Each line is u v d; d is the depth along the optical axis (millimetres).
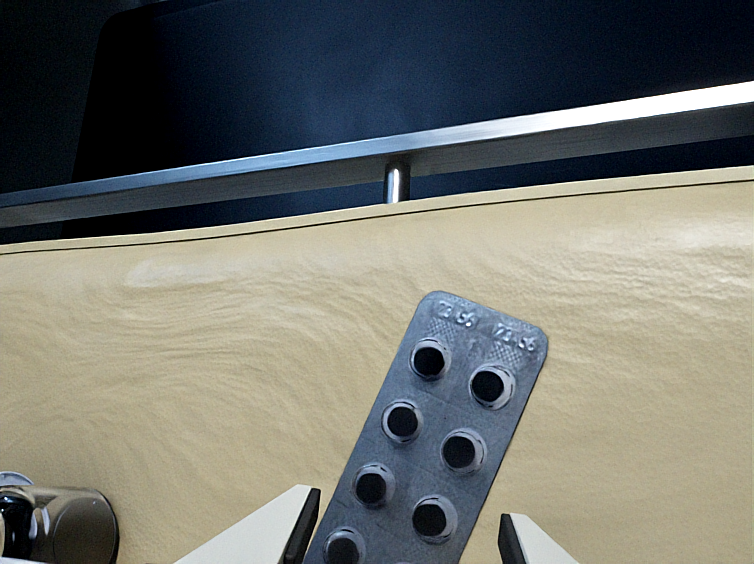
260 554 114
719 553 138
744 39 1017
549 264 168
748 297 148
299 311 192
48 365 223
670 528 142
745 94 244
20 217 396
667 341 152
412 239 186
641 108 257
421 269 181
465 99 1175
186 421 196
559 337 162
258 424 187
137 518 193
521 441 159
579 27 1128
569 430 156
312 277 193
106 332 217
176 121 1429
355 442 175
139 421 203
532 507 154
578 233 168
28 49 1717
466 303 172
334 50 1317
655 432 149
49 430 215
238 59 1410
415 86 1222
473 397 165
